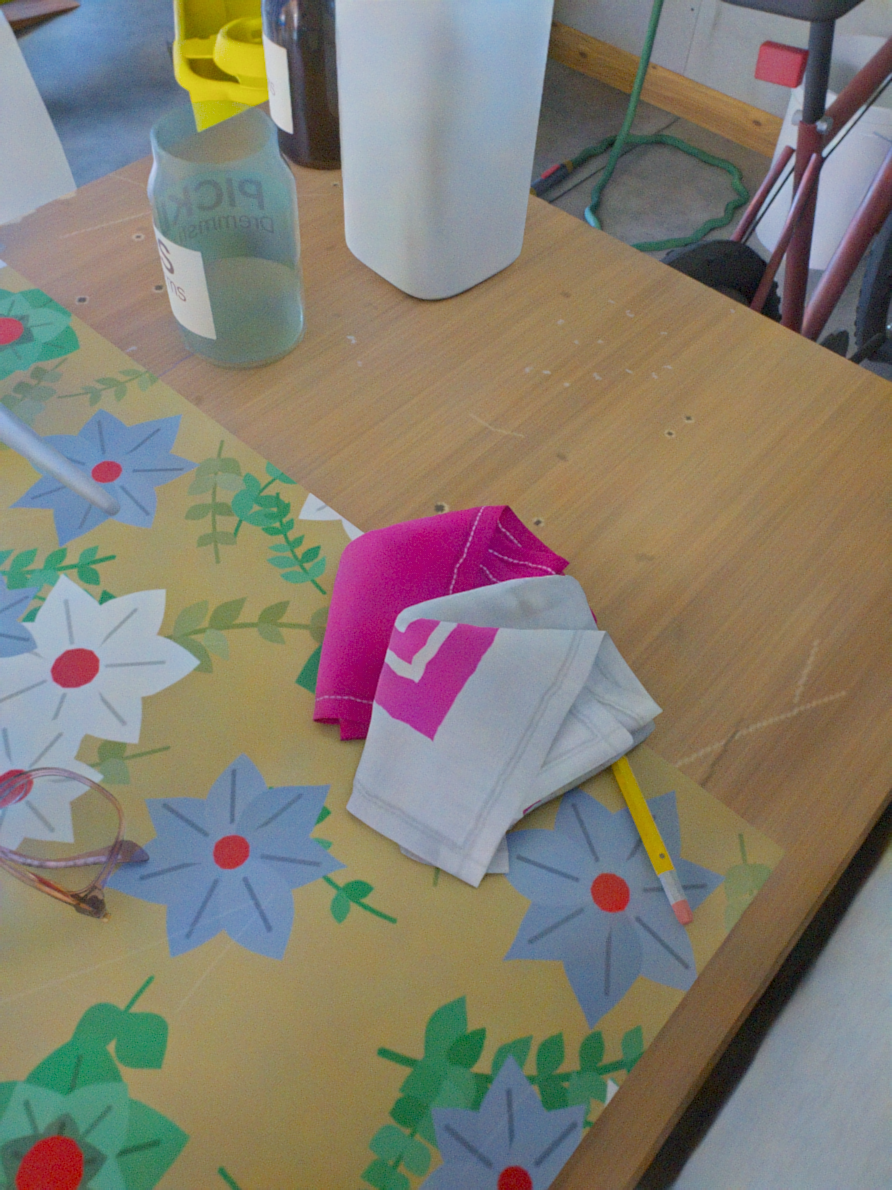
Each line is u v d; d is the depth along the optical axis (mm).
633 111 2218
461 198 539
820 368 572
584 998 356
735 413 547
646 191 2295
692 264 1030
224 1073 336
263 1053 341
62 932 362
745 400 553
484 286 606
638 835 394
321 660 422
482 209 557
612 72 2558
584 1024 350
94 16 2703
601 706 407
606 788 406
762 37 2243
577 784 399
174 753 407
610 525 494
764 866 388
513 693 398
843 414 550
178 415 525
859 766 419
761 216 1197
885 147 1894
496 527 469
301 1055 341
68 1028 343
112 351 553
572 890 379
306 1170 320
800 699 437
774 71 994
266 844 385
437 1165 323
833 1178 188
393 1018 349
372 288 600
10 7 2671
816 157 1131
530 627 422
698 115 2466
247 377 548
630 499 505
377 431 527
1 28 1638
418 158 518
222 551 471
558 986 358
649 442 530
